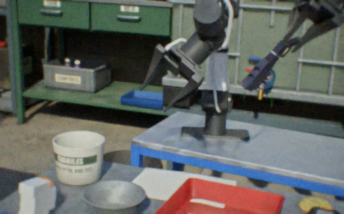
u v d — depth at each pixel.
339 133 2.298
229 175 2.831
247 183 2.738
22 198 1.029
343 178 1.234
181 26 2.381
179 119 1.638
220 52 1.383
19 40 3.391
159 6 2.983
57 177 1.245
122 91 3.619
